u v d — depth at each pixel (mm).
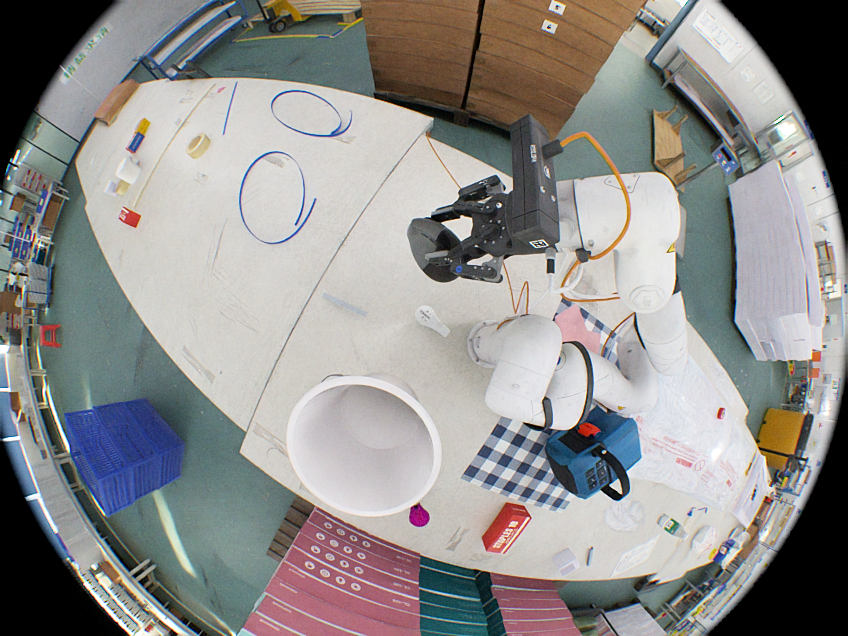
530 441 657
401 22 797
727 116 1170
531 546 623
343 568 631
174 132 753
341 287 694
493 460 654
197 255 706
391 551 837
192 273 701
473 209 300
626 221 169
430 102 1392
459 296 691
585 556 608
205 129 757
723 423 631
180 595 1071
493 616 634
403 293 692
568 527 626
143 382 1370
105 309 1421
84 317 1416
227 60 1666
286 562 535
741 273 1260
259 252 704
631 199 166
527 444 657
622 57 1683
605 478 454
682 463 620
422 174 720
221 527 1275
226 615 1100
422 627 518
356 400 666
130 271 706
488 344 523
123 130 811
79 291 1445
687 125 1598
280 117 748
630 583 1154
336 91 756
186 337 683
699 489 600
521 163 185
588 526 624
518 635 465
